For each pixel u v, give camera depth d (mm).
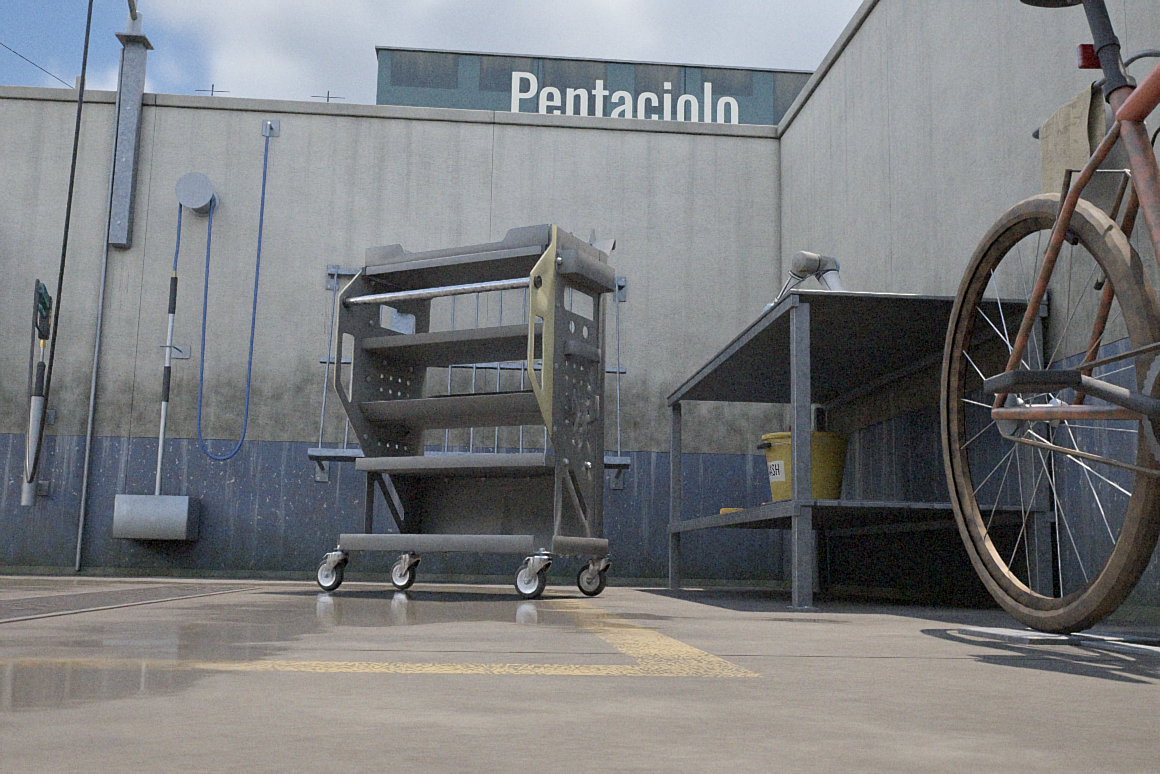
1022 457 3016
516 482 3514
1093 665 1262
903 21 4010
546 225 3186
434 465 3248
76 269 5287
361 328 3444
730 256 5573
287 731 671
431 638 1473
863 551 4243
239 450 5229
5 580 3768
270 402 5274
